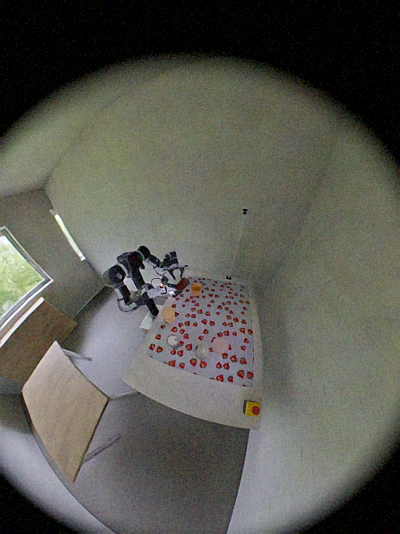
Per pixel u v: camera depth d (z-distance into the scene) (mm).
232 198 599
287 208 495
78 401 400
